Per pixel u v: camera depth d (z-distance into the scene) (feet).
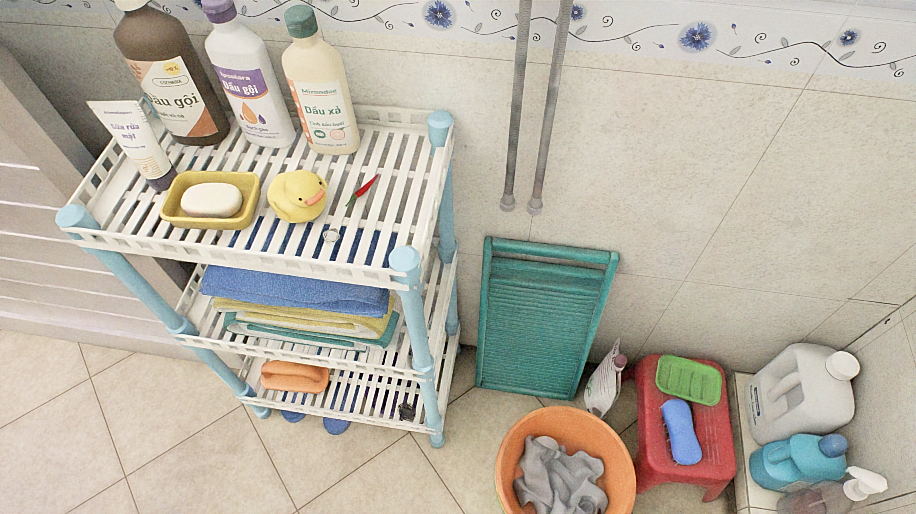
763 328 3.695
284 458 4.204
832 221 2.730
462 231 3.326
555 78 2.186
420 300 2.325
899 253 2.843
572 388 4.251
